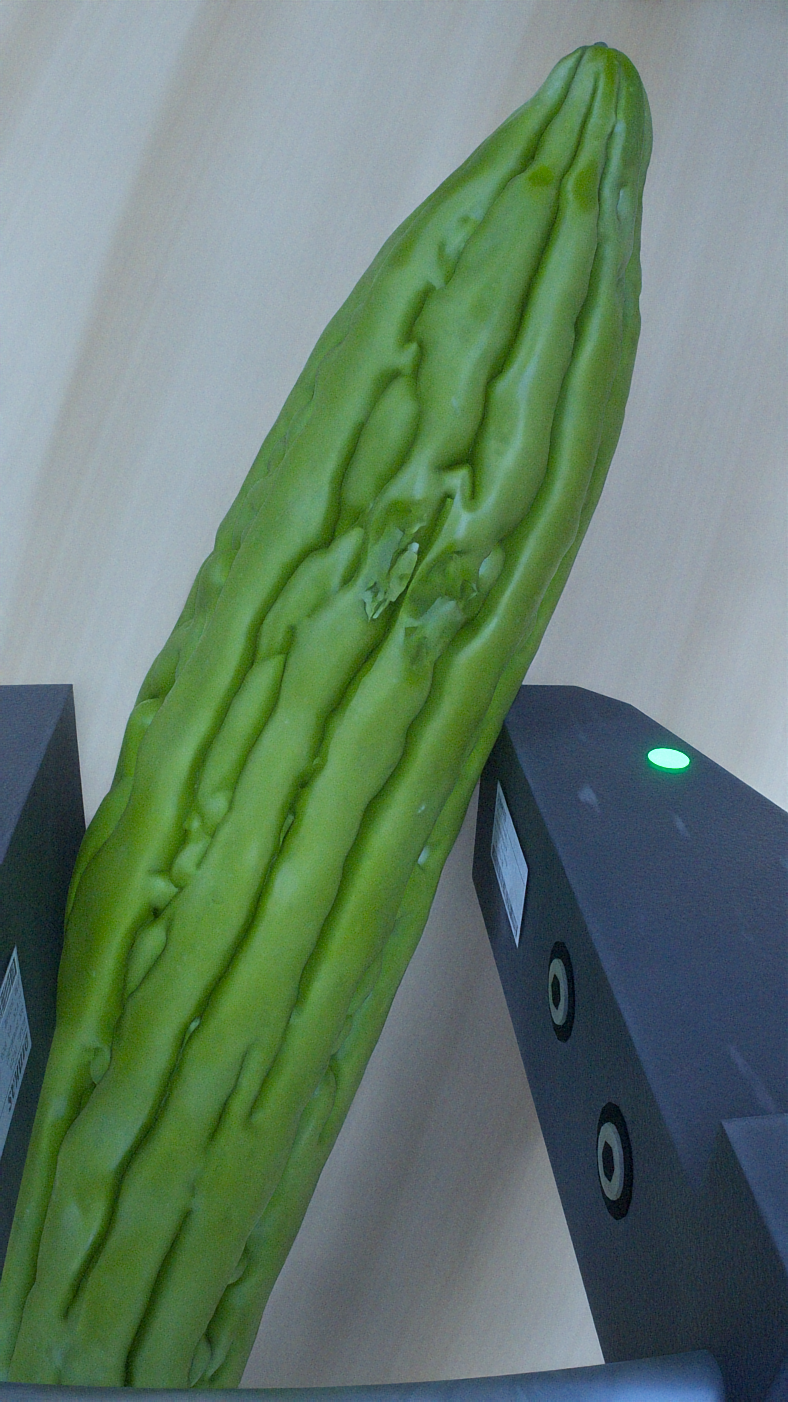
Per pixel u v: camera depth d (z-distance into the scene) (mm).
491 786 120
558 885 90
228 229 133
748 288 141
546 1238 137
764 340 142
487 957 137
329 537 99
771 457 142
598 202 98
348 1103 112
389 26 136
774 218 142
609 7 140
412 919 111
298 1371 133
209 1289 101
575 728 113
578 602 138
